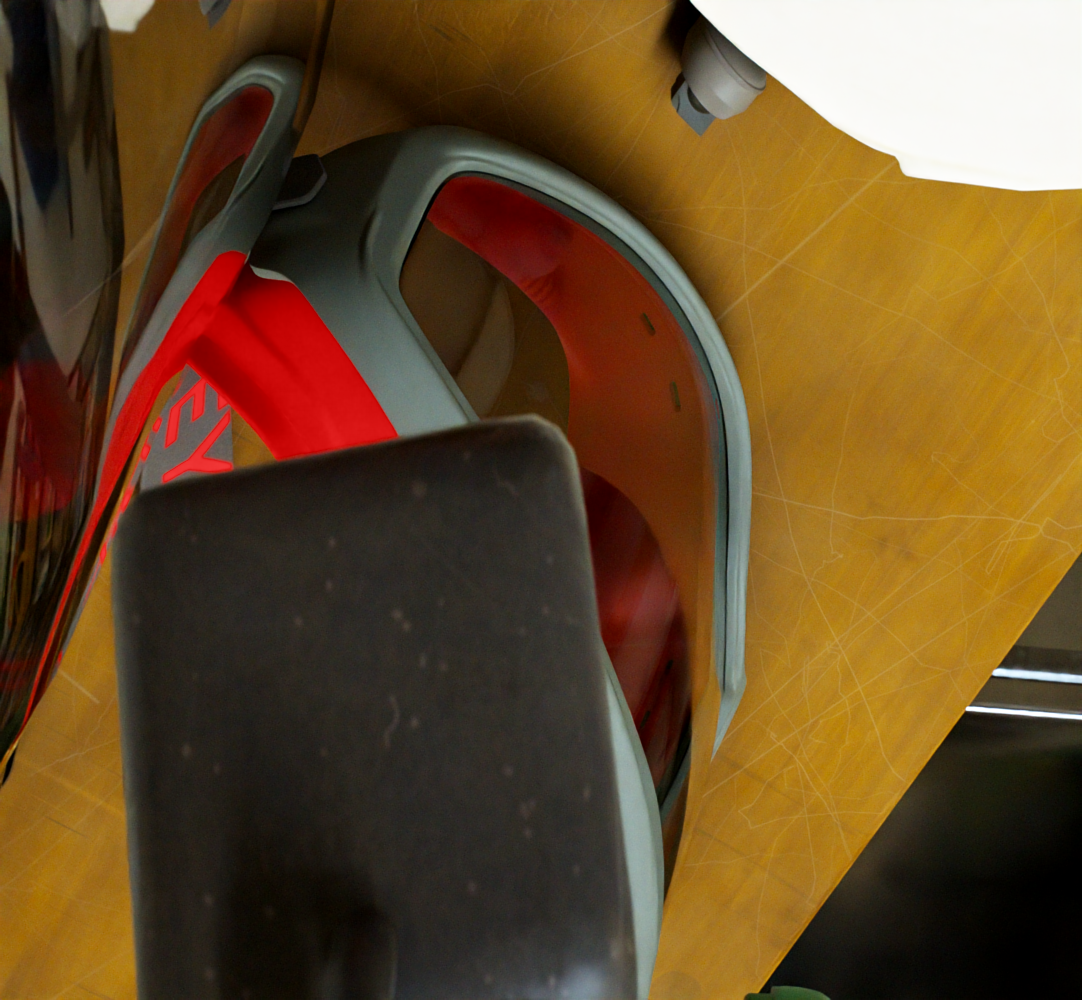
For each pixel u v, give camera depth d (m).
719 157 0.391
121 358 0.417
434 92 0.387
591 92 0.386
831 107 0.321
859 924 1.307
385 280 0.338
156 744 0.116
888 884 1.290
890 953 1.318
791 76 0.319
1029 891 1.288
